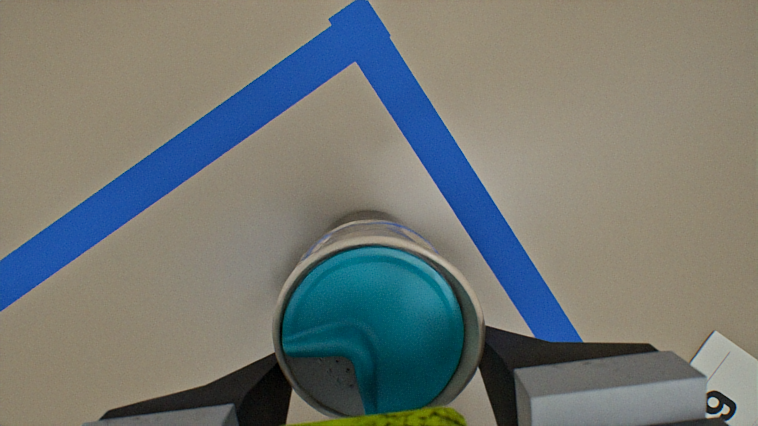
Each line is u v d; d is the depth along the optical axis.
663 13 0.240
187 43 0.231
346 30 0.234
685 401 0.089
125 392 0.250
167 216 0.241
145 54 0.231
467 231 0.248
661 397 0.089
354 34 0.234
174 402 0.109
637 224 0.253
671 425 0.089
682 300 0.259
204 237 0.243
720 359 0.263
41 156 0.234
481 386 0.259
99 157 0.236
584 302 0.256
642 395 0.088
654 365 0.094
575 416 0.089
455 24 0.236
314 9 0.232
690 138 0.249
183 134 0.236
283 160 0.240
